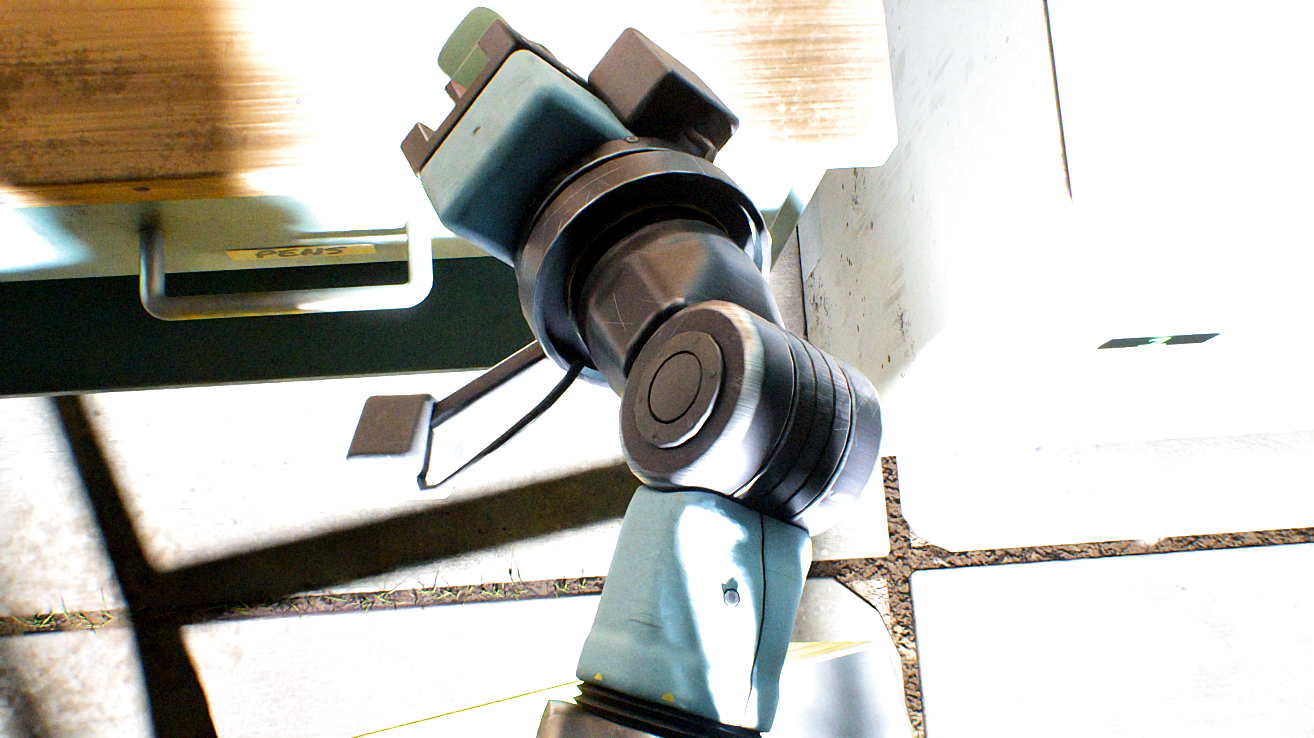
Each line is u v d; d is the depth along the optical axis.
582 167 0.389
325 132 0.589
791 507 0.337
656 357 0.342
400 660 1.428
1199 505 1.505
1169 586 1.488
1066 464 1.505
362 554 1.444
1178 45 0.685
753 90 0.604
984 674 1.460
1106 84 0.680
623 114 0.410
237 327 1.157
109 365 1.145
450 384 1.481
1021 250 0.796
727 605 0.318
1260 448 1.521
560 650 1.439
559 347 0.401
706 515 0.323
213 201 0.626
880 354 1.152
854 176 1.209
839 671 0.559
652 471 0.332
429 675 1.427
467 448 1.470
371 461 0.408
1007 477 1.498
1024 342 0.900
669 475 0.327
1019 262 0.801
